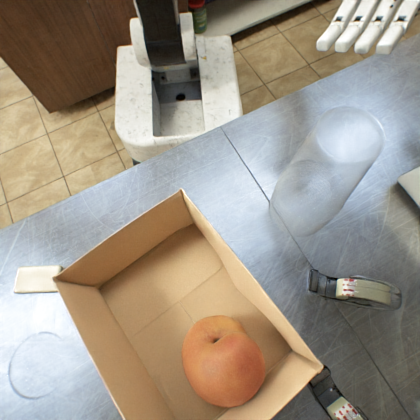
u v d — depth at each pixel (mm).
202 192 413
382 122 441
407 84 464
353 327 345
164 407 298
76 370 341
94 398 330
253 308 353
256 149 434
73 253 390
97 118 1577
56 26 1167
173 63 1025
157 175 425
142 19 789
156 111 1218
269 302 260
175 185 419
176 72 1306
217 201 407
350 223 389
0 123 1592
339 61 1646
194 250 381
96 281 336
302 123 446
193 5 1480
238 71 1650
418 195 373
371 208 395
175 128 1271
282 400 234
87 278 315
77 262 278
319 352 337
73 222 405
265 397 262
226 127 449
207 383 254
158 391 326
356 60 1644
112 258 319
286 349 338
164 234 358
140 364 331
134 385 275
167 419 286
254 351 268
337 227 388
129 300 362
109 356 270
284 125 446
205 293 364
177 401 323
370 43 270
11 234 403
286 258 376
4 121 1596
